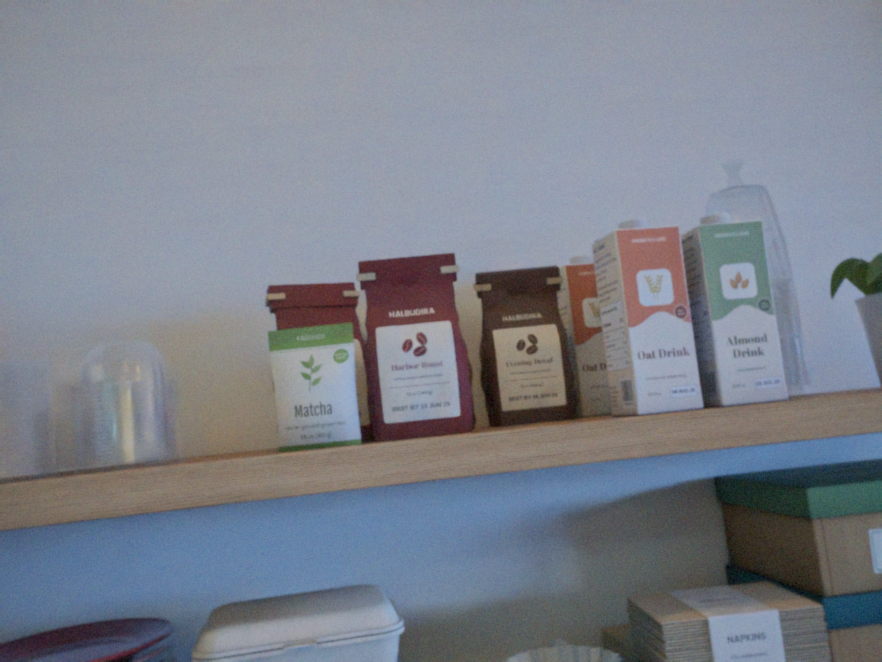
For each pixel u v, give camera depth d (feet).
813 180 3.959
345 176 3.674
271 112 3.663
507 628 3.545
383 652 2.634
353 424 2.705
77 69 3.577
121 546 3.386
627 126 3.871
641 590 3.637
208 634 2.583
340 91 3.714
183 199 3.572
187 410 3.477
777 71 3.999
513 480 3.619
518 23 3.858
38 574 3.336
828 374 3.860
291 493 2.537
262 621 2.615
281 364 2.736
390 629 2.631
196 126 3.614
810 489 3.010
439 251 3.690
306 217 3.631
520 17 3.863
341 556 3.491
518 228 3.749
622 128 3.866
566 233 3.775
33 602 3.322
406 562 3.522
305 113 3.682
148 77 3.611
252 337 3.544
